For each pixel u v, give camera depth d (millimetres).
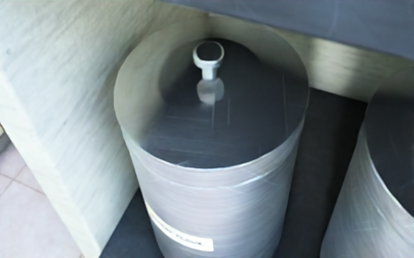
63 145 335
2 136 1135
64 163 342
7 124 308
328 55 536
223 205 296
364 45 114
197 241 341
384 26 107
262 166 276
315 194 473
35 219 1010
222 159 264
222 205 296
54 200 388
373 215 270
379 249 276
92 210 406
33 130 298
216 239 335
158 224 364
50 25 286
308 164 500
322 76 564
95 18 332
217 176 269
